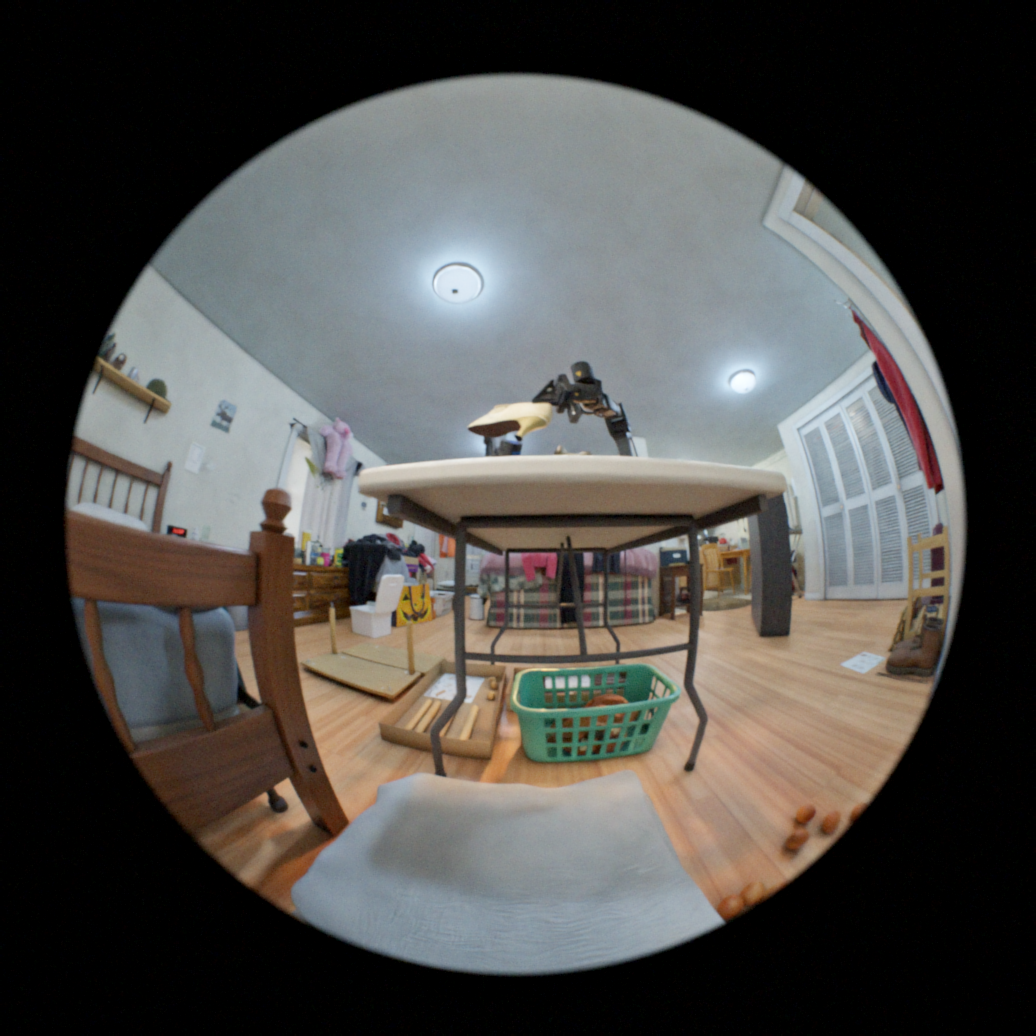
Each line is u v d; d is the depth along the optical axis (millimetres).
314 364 1477
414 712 747
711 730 480
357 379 1815
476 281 1023
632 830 165
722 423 2288
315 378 1648
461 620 486
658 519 483
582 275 996
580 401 648
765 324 847
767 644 963
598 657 449
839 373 719
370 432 2791
